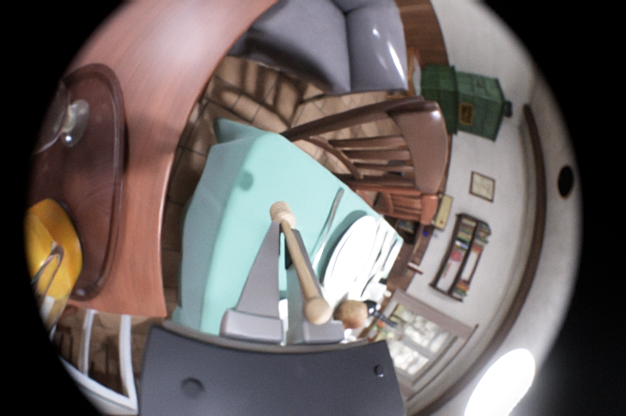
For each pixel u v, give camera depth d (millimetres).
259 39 282
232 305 197
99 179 68
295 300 82
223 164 194
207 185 227
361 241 391
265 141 156
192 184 687
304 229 244
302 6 223
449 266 1389
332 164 1339
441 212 1544
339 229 315
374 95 1432
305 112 976
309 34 320
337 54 428
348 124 244
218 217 164
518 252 699
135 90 65
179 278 278
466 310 1127
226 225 160
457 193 1582
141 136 95
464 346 916
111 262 88
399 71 396
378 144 306
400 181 468
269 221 196
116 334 379
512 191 861
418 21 536
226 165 184
